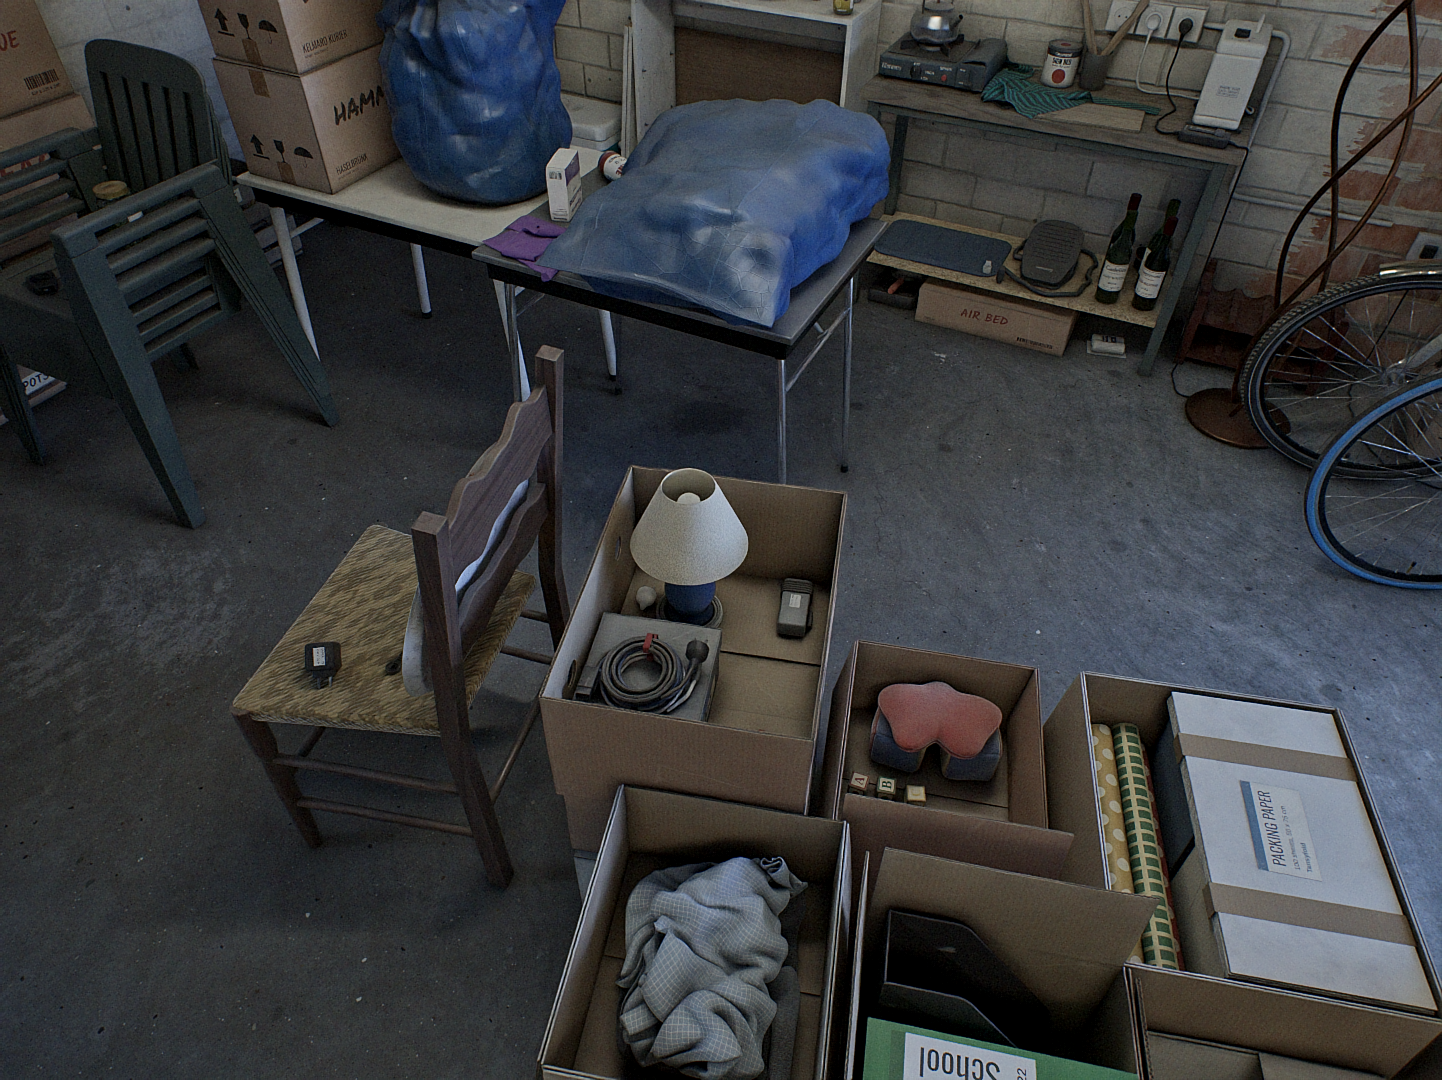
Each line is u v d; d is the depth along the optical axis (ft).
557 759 4.687
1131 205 10.097
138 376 7.679
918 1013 4.071
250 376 10.249
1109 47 9.780
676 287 6.279
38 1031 5.521
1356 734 7.140
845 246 7.456
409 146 7.773
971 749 5.600
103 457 9.228
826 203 6.597
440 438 9.532
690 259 6.224
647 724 4.362
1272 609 8.037
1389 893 4.556
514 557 5.303
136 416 7.816
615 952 4.702
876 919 4.356
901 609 7.966
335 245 12.409
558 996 3.946
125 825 6.448
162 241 7.629
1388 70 9.111
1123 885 4.932
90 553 8.291
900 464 9.352
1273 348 8.565
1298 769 5.038
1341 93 7.937
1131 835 5.174
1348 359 10.805
